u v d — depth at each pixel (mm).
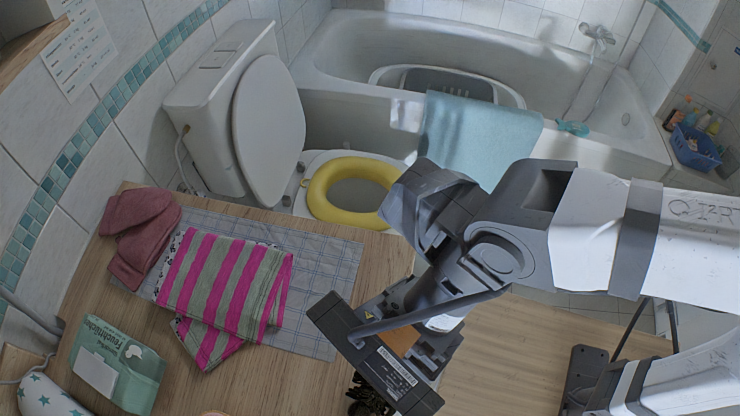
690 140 1068
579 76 1521
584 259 163
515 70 1630
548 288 198
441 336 302
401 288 332
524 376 417
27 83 297
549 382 409
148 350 373
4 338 283
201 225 520
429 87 1736
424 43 1632
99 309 427
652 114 1226
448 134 1243
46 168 376
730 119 1018
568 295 1370
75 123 423
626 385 255
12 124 288
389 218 287
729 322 711
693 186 1091
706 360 161
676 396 178
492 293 228
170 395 371
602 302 1343
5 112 269
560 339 444
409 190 250
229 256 465
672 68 1041
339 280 476
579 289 180
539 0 1324
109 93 489
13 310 311
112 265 458
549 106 1728
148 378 358
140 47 532
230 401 376
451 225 247
